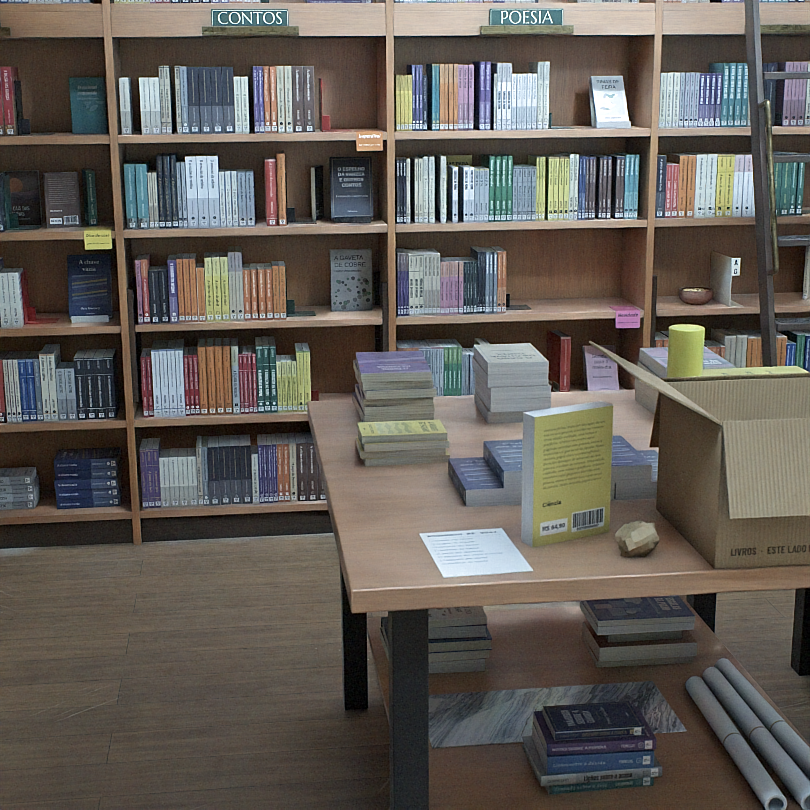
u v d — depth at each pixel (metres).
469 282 4.514
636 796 2.550
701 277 4.876
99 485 4.559
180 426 4.771
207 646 3.757
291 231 4.370
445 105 4.365
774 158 4.133
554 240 4.776
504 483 2.480
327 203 4.645
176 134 4.266
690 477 2.265
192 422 4.483
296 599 4.085
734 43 4.685
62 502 4.558
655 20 4.347
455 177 4.426
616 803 2.526
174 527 4.590
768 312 4.124
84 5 4.126
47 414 4.445
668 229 4.818
